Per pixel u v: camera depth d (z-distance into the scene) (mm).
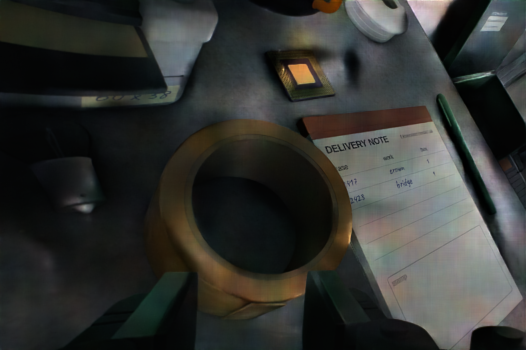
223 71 256
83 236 173
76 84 132
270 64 284
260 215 231
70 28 139
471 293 308
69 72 133
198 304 179
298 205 235
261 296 164
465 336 285
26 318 157
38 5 135
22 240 164
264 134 199
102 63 140
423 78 413
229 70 259
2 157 172
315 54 320
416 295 271
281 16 313
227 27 273
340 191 215
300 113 284
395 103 363
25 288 160
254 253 219
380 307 257
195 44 177
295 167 218
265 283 168
